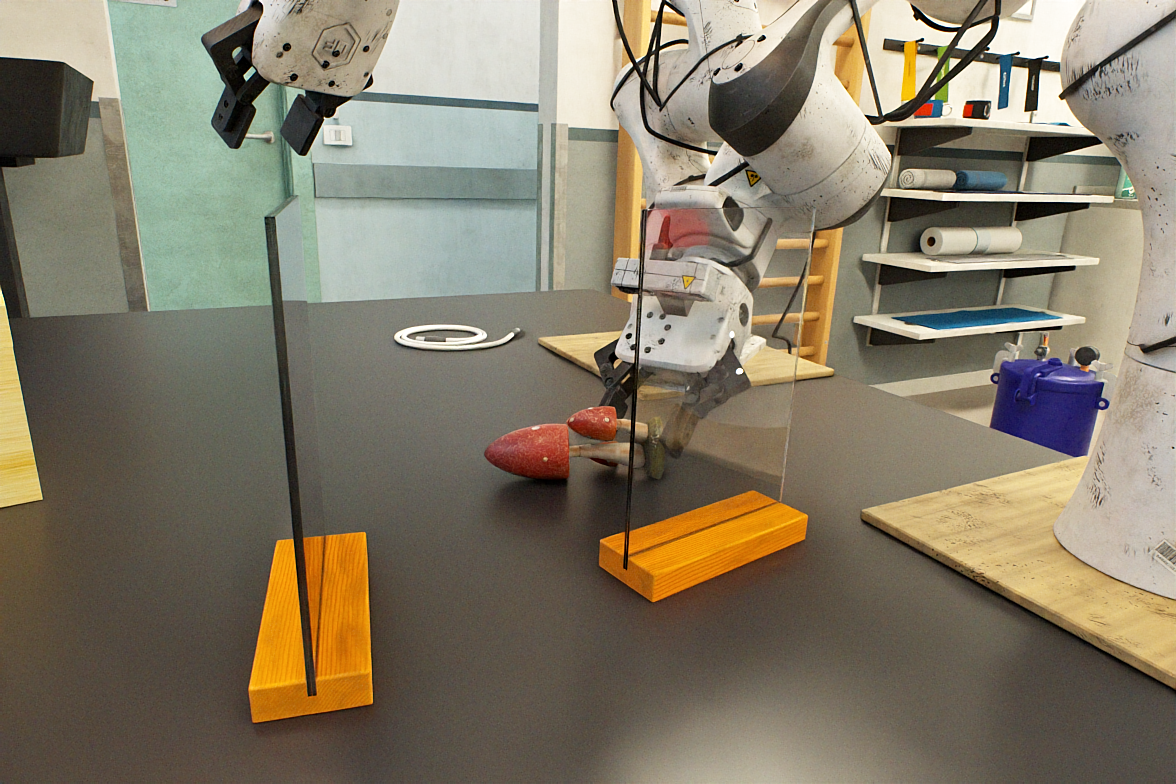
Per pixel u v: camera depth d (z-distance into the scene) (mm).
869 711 395
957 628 470
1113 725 392
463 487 640
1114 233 3541
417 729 372
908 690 412
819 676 421
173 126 3262
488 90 3697
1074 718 396
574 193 2548
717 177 725
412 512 593
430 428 772
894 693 410
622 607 478
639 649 438
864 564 541
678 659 431
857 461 728
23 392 833
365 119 3489
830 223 679
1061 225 3727
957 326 3102
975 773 357
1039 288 3790
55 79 1241
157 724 368
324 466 671
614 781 345
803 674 422
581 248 2616
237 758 350
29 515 565
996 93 3281
